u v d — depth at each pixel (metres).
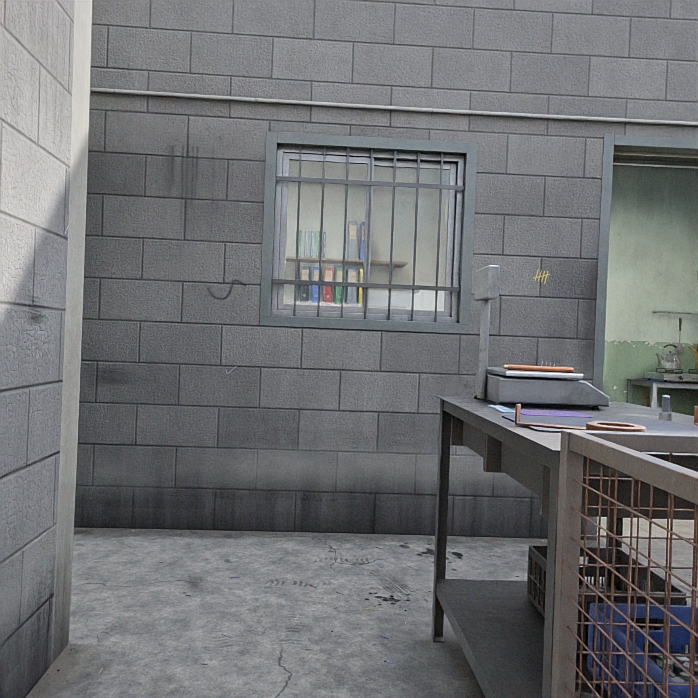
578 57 3.606
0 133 1.600
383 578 2.914
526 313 3.605
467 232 3.580
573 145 3.609
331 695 1.947
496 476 3.605
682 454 1.217
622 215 6.536
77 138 2.100
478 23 3.577
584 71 3.609
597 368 3.623
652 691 1.411
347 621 2.456
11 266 1.680
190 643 2.237
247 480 3.537
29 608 1.880
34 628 1.922
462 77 3.575
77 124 2.096
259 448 3.538
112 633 2.292
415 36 3.561
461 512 3.597
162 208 3.501
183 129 3.503
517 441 1.476
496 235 3.593
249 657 2.155
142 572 2.877
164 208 3.502
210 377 3.522
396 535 3.567
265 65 3.522
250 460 3.537
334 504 3.561
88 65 2.177
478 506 3.601
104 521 3.501
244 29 3.515
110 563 2.975
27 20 1.726
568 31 3.602
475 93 3.580
